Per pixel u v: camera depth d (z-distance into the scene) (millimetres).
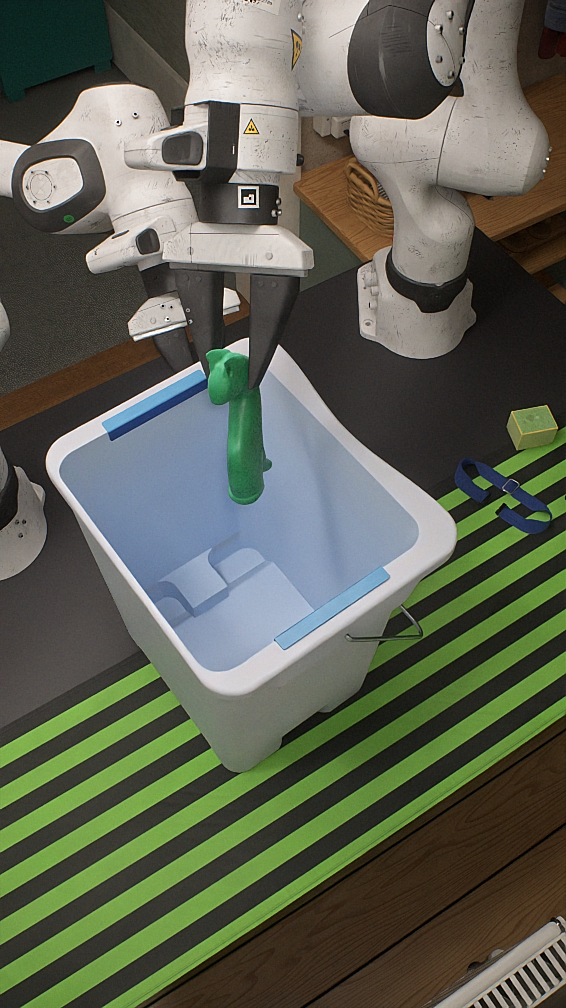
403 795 1034
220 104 644
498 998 978
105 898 975
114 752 1063
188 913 966
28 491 1193
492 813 1766
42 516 1230
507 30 1033
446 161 1115
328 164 2145
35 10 2858
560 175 2121
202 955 944
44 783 1044
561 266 2456
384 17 641
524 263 2269
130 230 899
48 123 2993
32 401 2334
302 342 1415
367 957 1627
